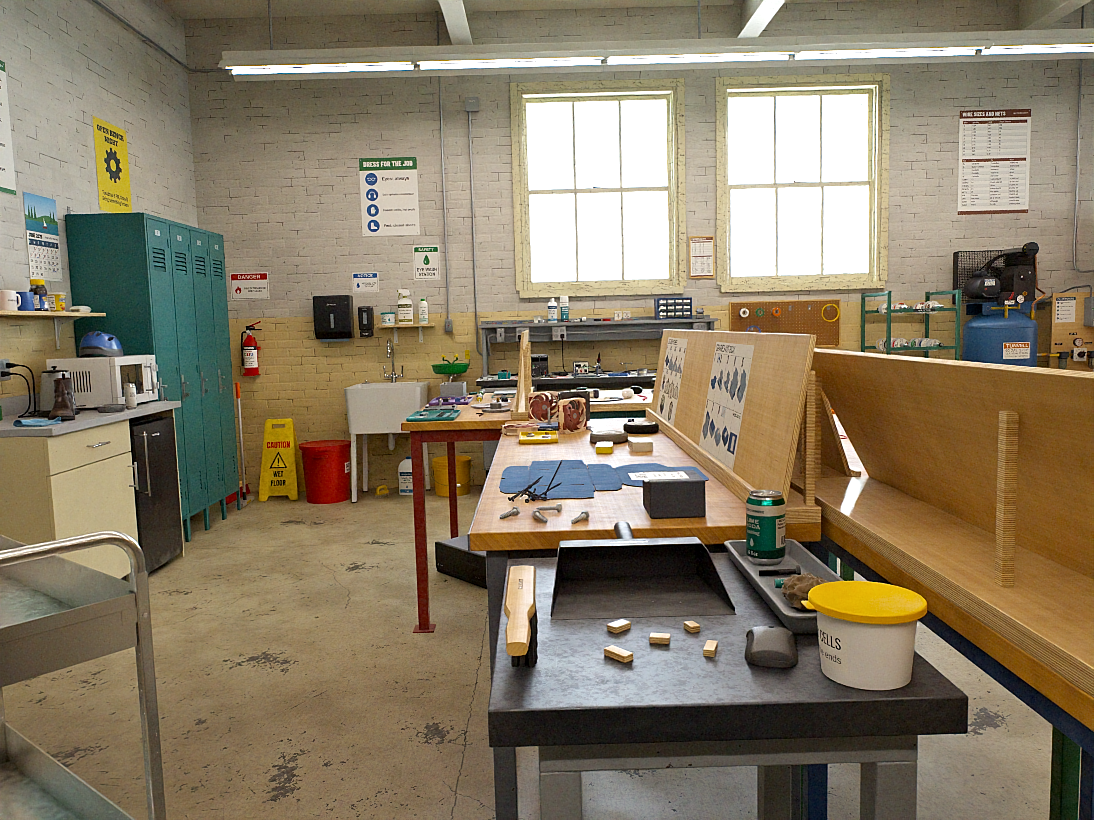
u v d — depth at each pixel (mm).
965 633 1108
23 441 3589
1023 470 1153
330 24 6554
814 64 5635
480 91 6612
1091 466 981
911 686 981
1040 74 6625
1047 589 1094
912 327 6817
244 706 2945
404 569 4565
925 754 2498
